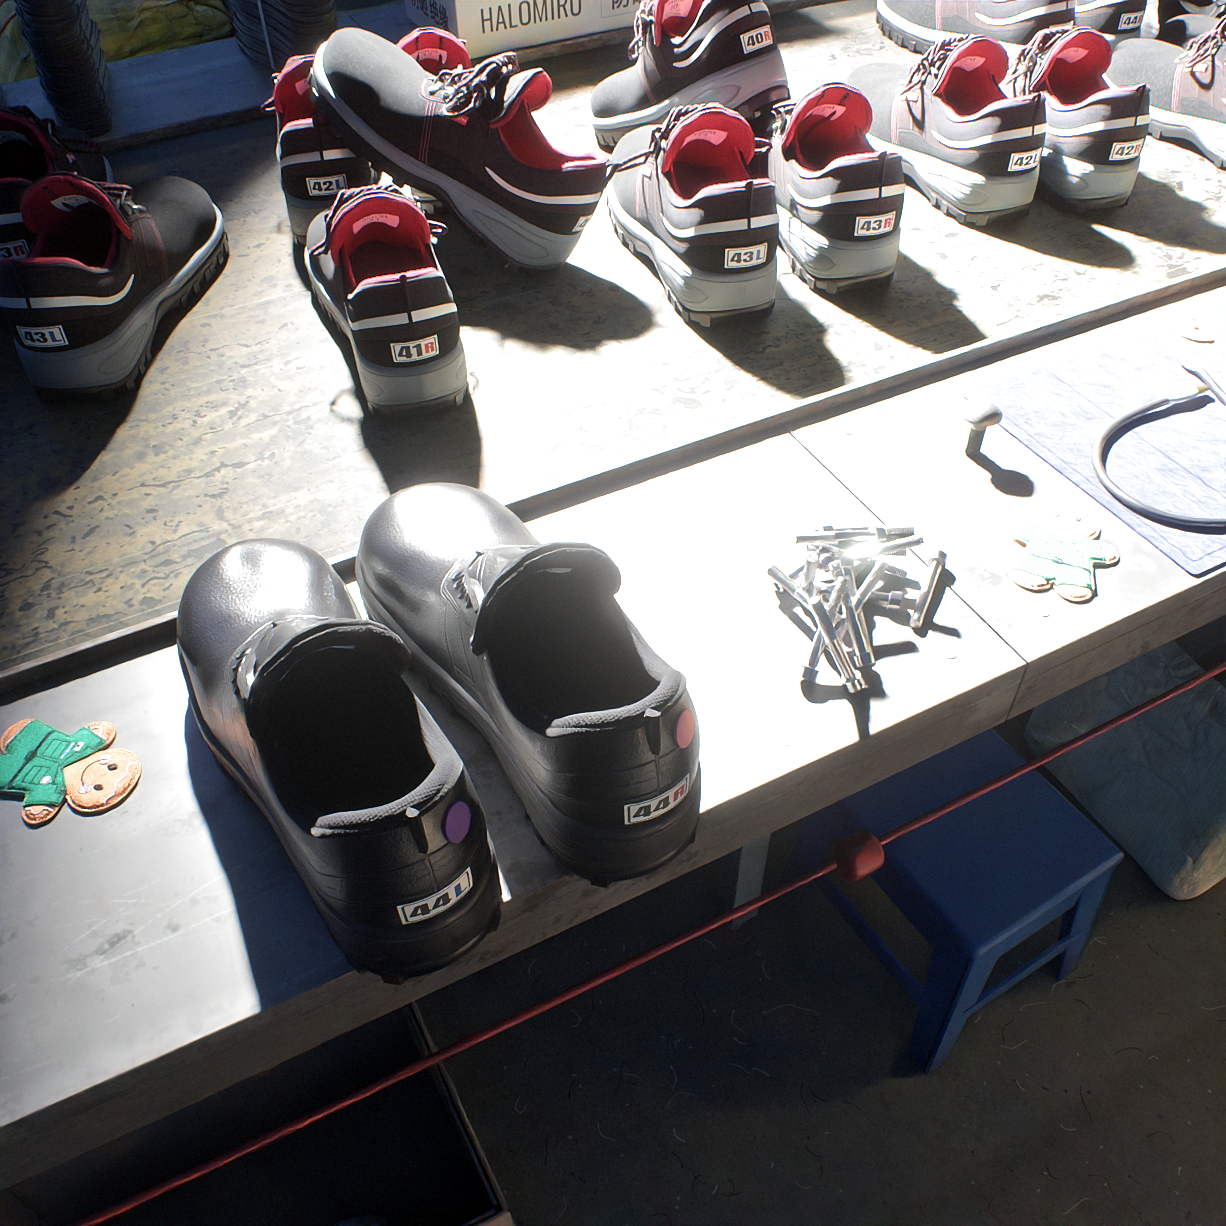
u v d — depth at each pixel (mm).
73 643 734
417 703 569
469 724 685
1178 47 1268
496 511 708
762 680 707
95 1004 563
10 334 996
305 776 624
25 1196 1043
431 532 690
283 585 659
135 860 621
